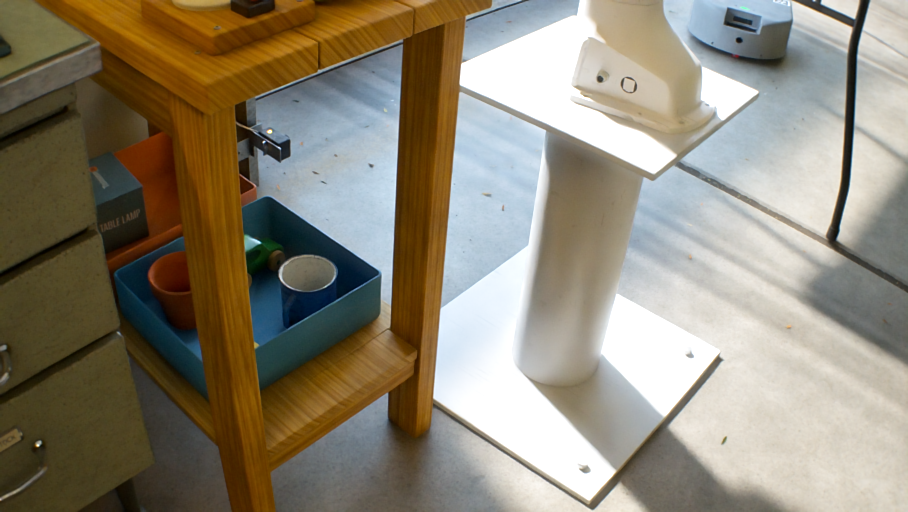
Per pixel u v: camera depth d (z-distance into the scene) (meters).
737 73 2.589
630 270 1.761
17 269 0.797
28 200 0.760
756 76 2.589
